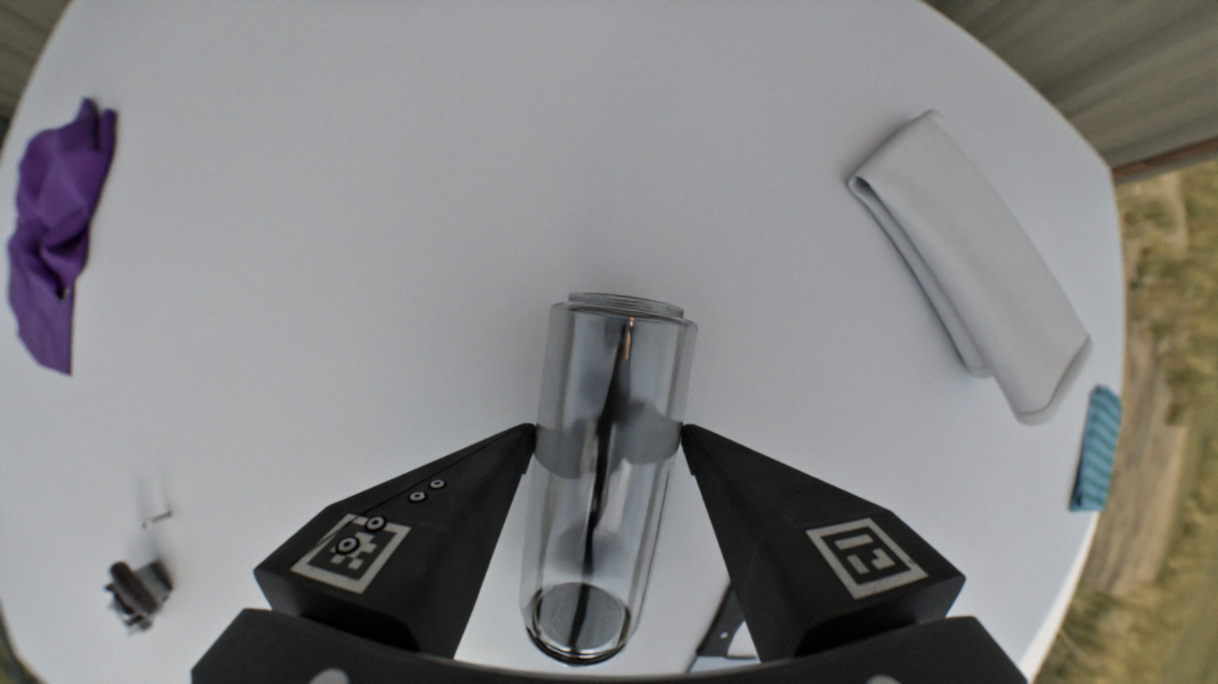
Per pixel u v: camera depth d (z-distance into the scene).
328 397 0.160
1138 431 1.364
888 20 0.202
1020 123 0.216
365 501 0.063
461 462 0.091
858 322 0.185
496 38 0.174
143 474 0.141
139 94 0.147
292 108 0.162
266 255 0.159
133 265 0.146
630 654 0.167
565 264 0.173
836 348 0.183
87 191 0.128
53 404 0.128
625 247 0.175
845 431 0.182
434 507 0.065
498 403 0.168
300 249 0.161
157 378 0.146
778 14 0.191
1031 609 0.202
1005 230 0.143
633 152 0.177
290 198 0.161
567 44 0.177
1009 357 0.135
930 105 0.201
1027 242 0.137
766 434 0.178
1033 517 0.201
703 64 0.183
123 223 0.145
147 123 0.148
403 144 0.168
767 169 0.183
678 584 0.171
